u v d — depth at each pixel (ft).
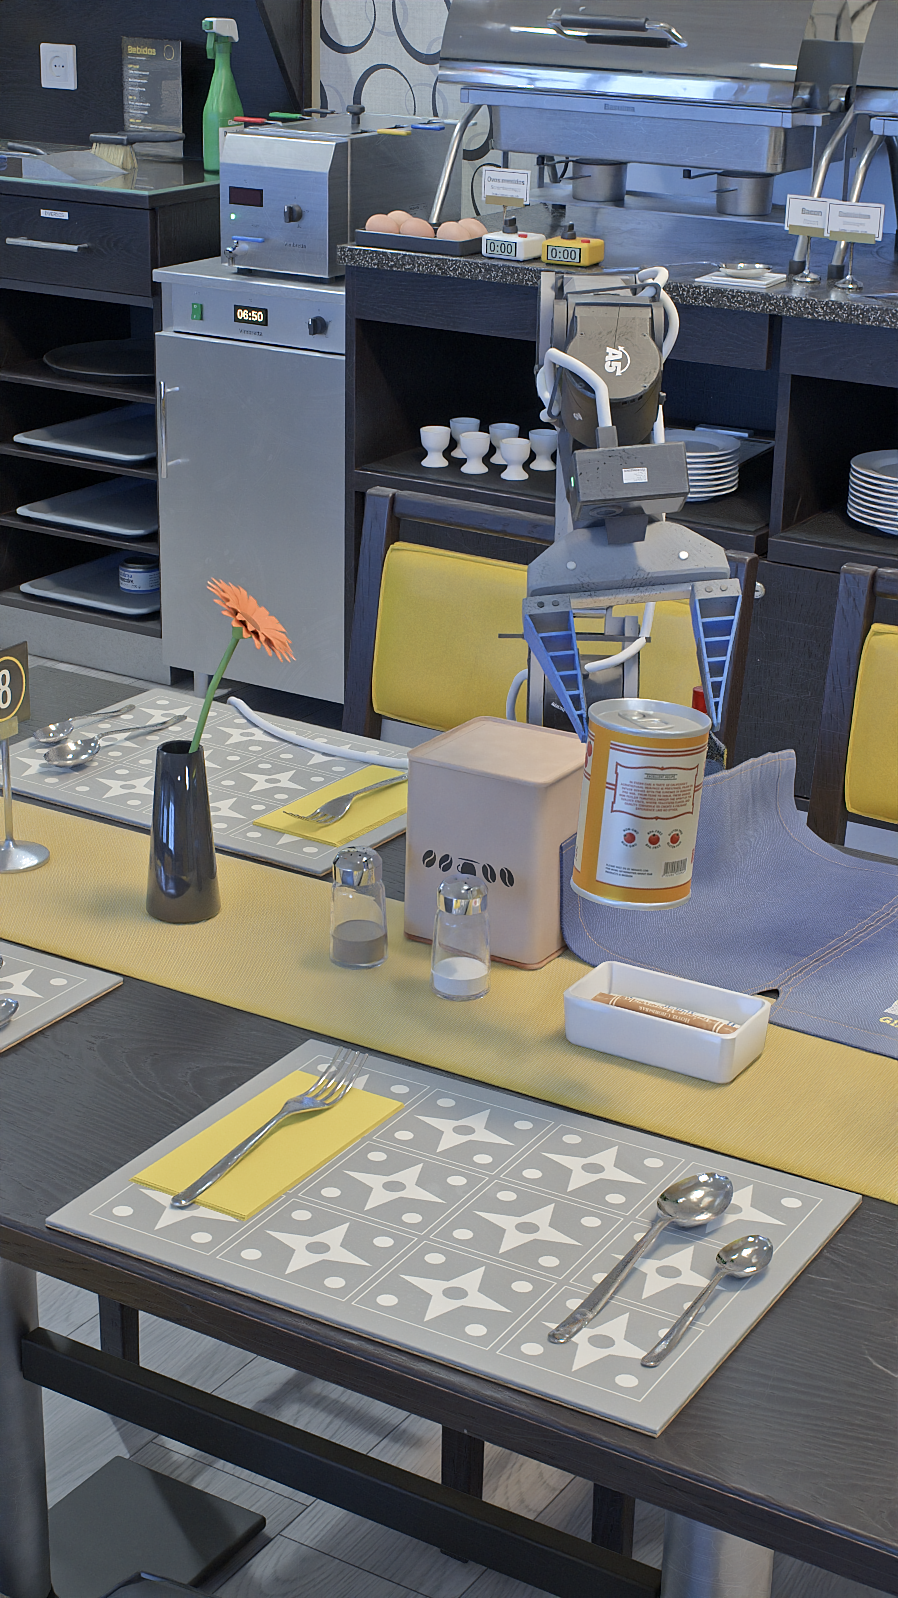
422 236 12.608
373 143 13.671
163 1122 4.979
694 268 12.275
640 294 5.335
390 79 14.991
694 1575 5.548
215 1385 8.411
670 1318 4.314
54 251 14.709
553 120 12.820
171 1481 7.814
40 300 15.695
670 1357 4.201
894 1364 4.223
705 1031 5.131
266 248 13.710
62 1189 4.722
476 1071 5.202
